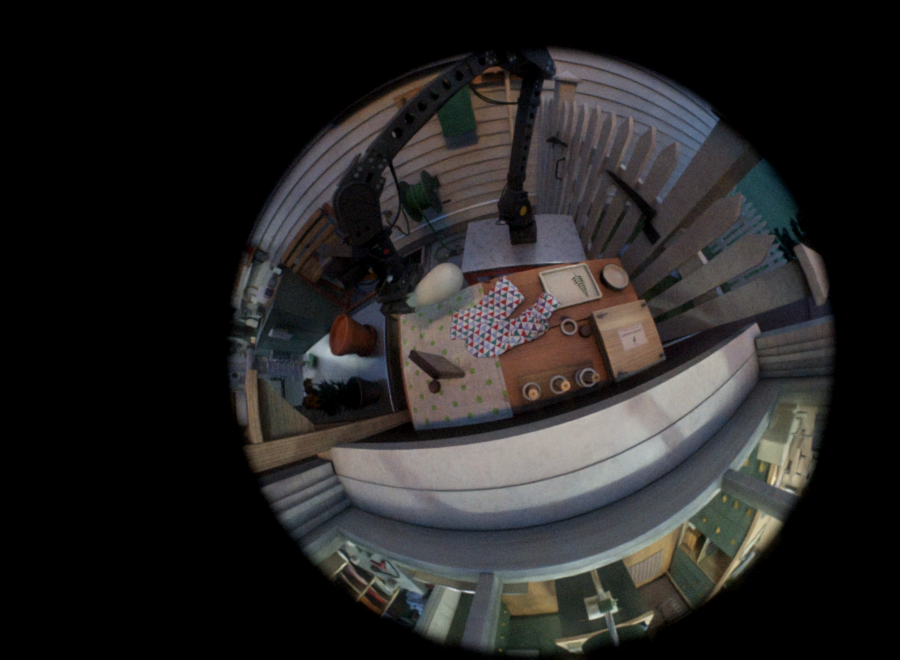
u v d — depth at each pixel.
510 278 0.408
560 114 0.276
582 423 0.158
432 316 0.391
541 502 0.133
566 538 0.099
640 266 0.451
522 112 0.113
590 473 0.139
